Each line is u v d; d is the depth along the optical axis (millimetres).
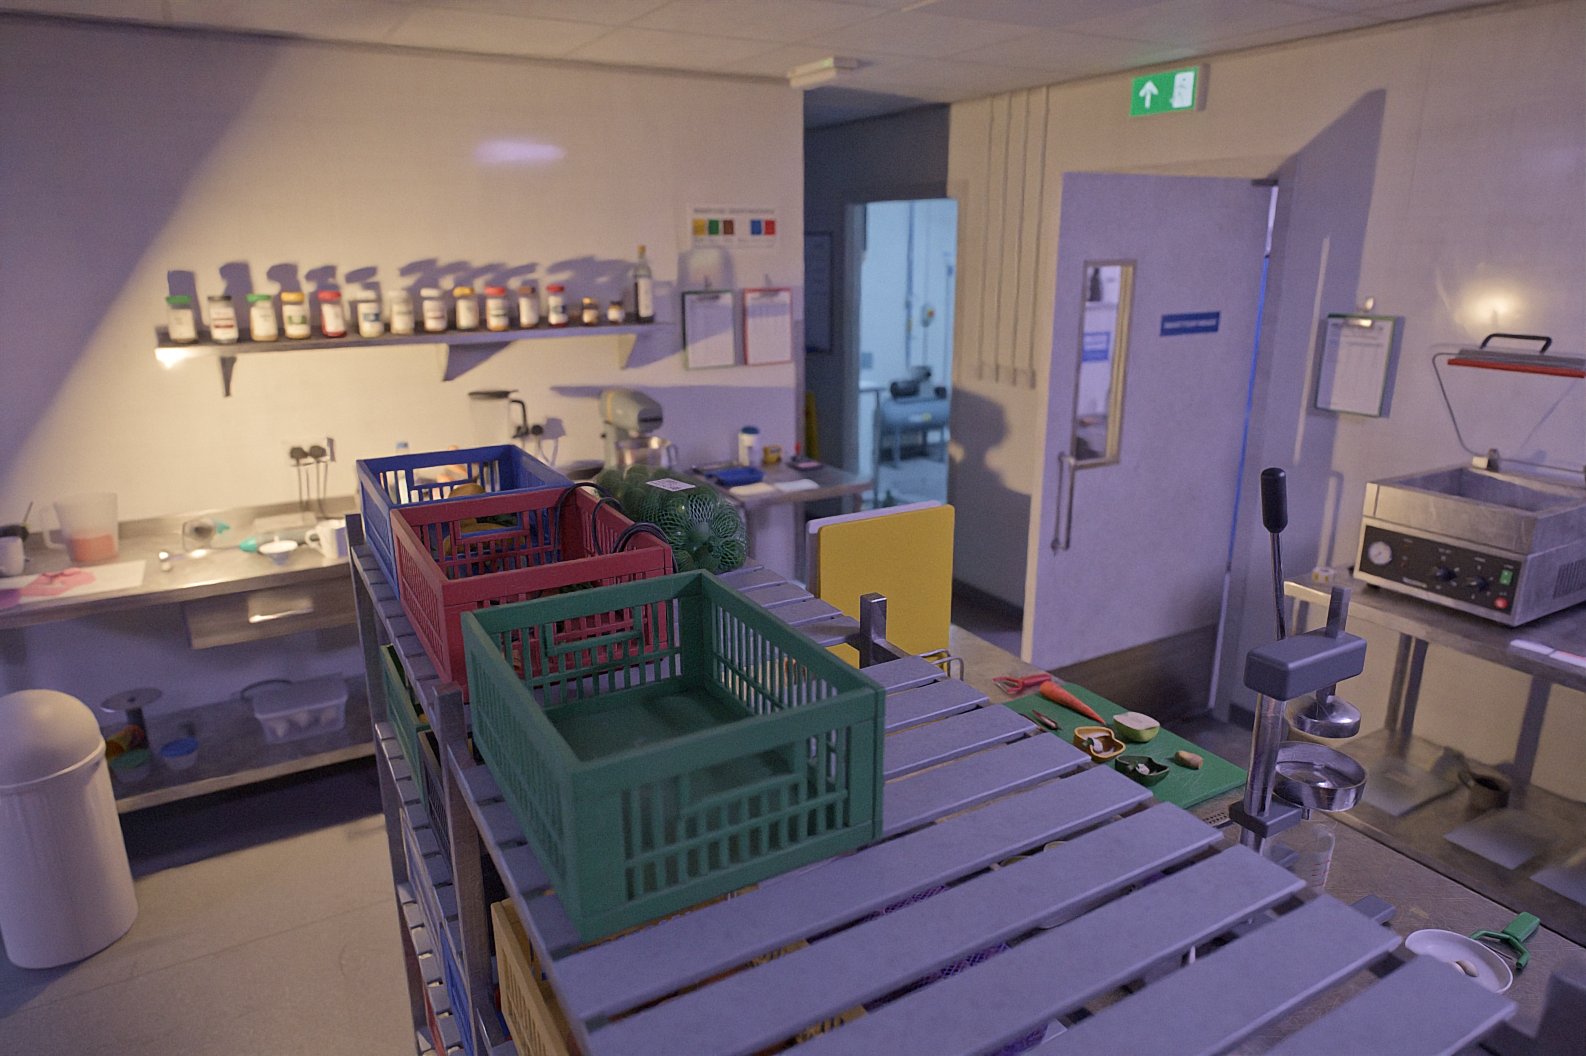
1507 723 3022
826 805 1008
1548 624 2506
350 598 3066
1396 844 2694
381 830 3221
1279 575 1328
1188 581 3715
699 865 860
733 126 3995
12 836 2501
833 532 1759
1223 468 3659
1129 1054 717
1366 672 3390
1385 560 2692
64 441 3138
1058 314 3074
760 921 858
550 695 1175
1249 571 3734
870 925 852
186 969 2611
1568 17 2643
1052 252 3031
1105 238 3097
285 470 3475
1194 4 2778
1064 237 3012
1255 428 3613
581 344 3896
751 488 3892
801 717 872
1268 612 3688
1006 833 983
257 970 2606
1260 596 3708
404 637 1472
